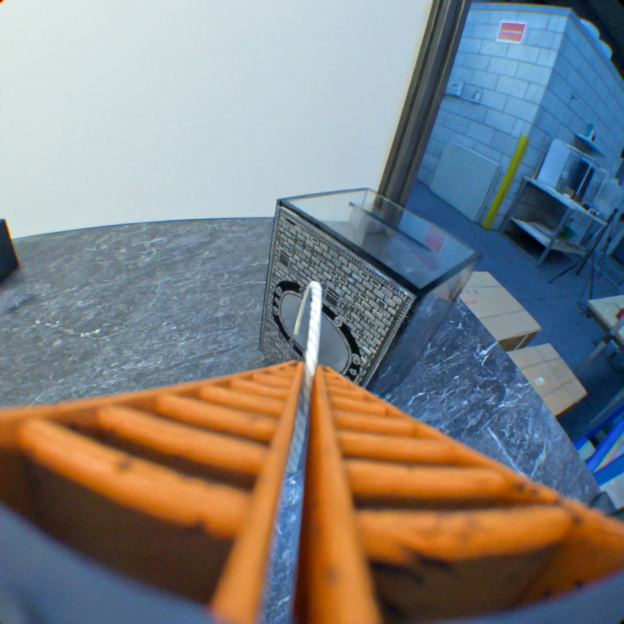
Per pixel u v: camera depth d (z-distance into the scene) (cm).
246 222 44.0
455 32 28.3
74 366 21.0
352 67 33.2
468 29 252.3
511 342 103.8
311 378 8.9
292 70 31.6
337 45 30.4
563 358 162.4
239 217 44.7
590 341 188.0
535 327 108.5
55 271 28.6
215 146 35.9
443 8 26.0
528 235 348.4
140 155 32.8
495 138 273.0
